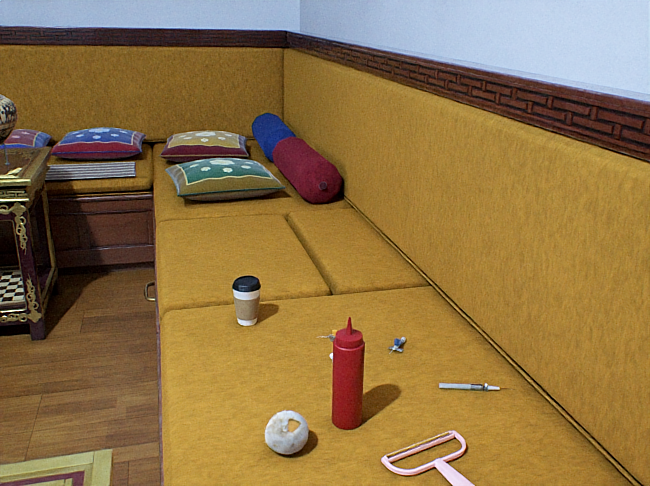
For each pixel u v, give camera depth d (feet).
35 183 7.328
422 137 5.535
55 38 10.158
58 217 8.827
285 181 8.857
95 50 10.314
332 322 4.935
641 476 3.201
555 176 3.720
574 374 3.672
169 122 10.997
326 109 8.563
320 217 7.375
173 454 3.489
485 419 3.805
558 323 3.786
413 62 5.763
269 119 10.510
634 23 3.530
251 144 11.165
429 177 5.449
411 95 5.758
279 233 6.827
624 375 3.264
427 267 5.639
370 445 3.550
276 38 11.053
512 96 4.211
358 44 7.320
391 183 6.349
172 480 3.314
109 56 10.393
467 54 5.416
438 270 5.410
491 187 4.442
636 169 3.126
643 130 3.116
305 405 3.894
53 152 9.351
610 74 3.743
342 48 7.904
